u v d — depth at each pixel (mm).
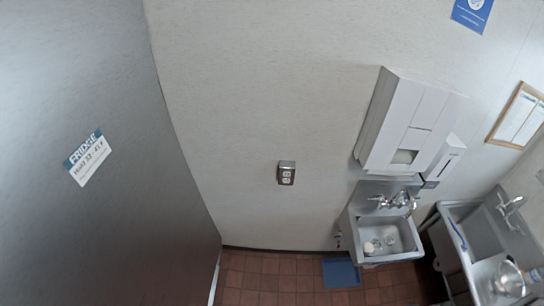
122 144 400
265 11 409
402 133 506
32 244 146
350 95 562
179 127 686
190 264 800
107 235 336
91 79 272
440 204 910
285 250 1508
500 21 275
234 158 787
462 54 394
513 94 420
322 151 733
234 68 525
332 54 479
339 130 659
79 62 230
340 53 474
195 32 446
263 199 983
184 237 760
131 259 411
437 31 372
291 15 414
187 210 800
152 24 417
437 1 312
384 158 581
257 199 986
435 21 353
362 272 1420
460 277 998
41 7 118
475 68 410
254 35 456
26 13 100
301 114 626
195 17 416
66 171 235
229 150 757
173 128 656
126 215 414
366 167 614
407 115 462
